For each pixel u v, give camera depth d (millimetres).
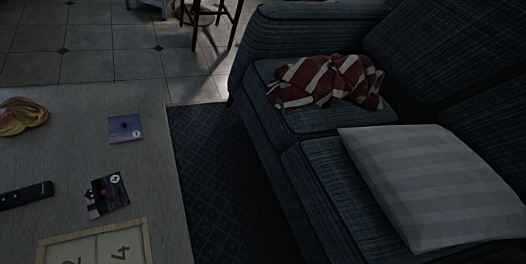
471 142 583
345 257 514
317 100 685
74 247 398
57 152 503
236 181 1008
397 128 530
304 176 622
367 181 521
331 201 542
